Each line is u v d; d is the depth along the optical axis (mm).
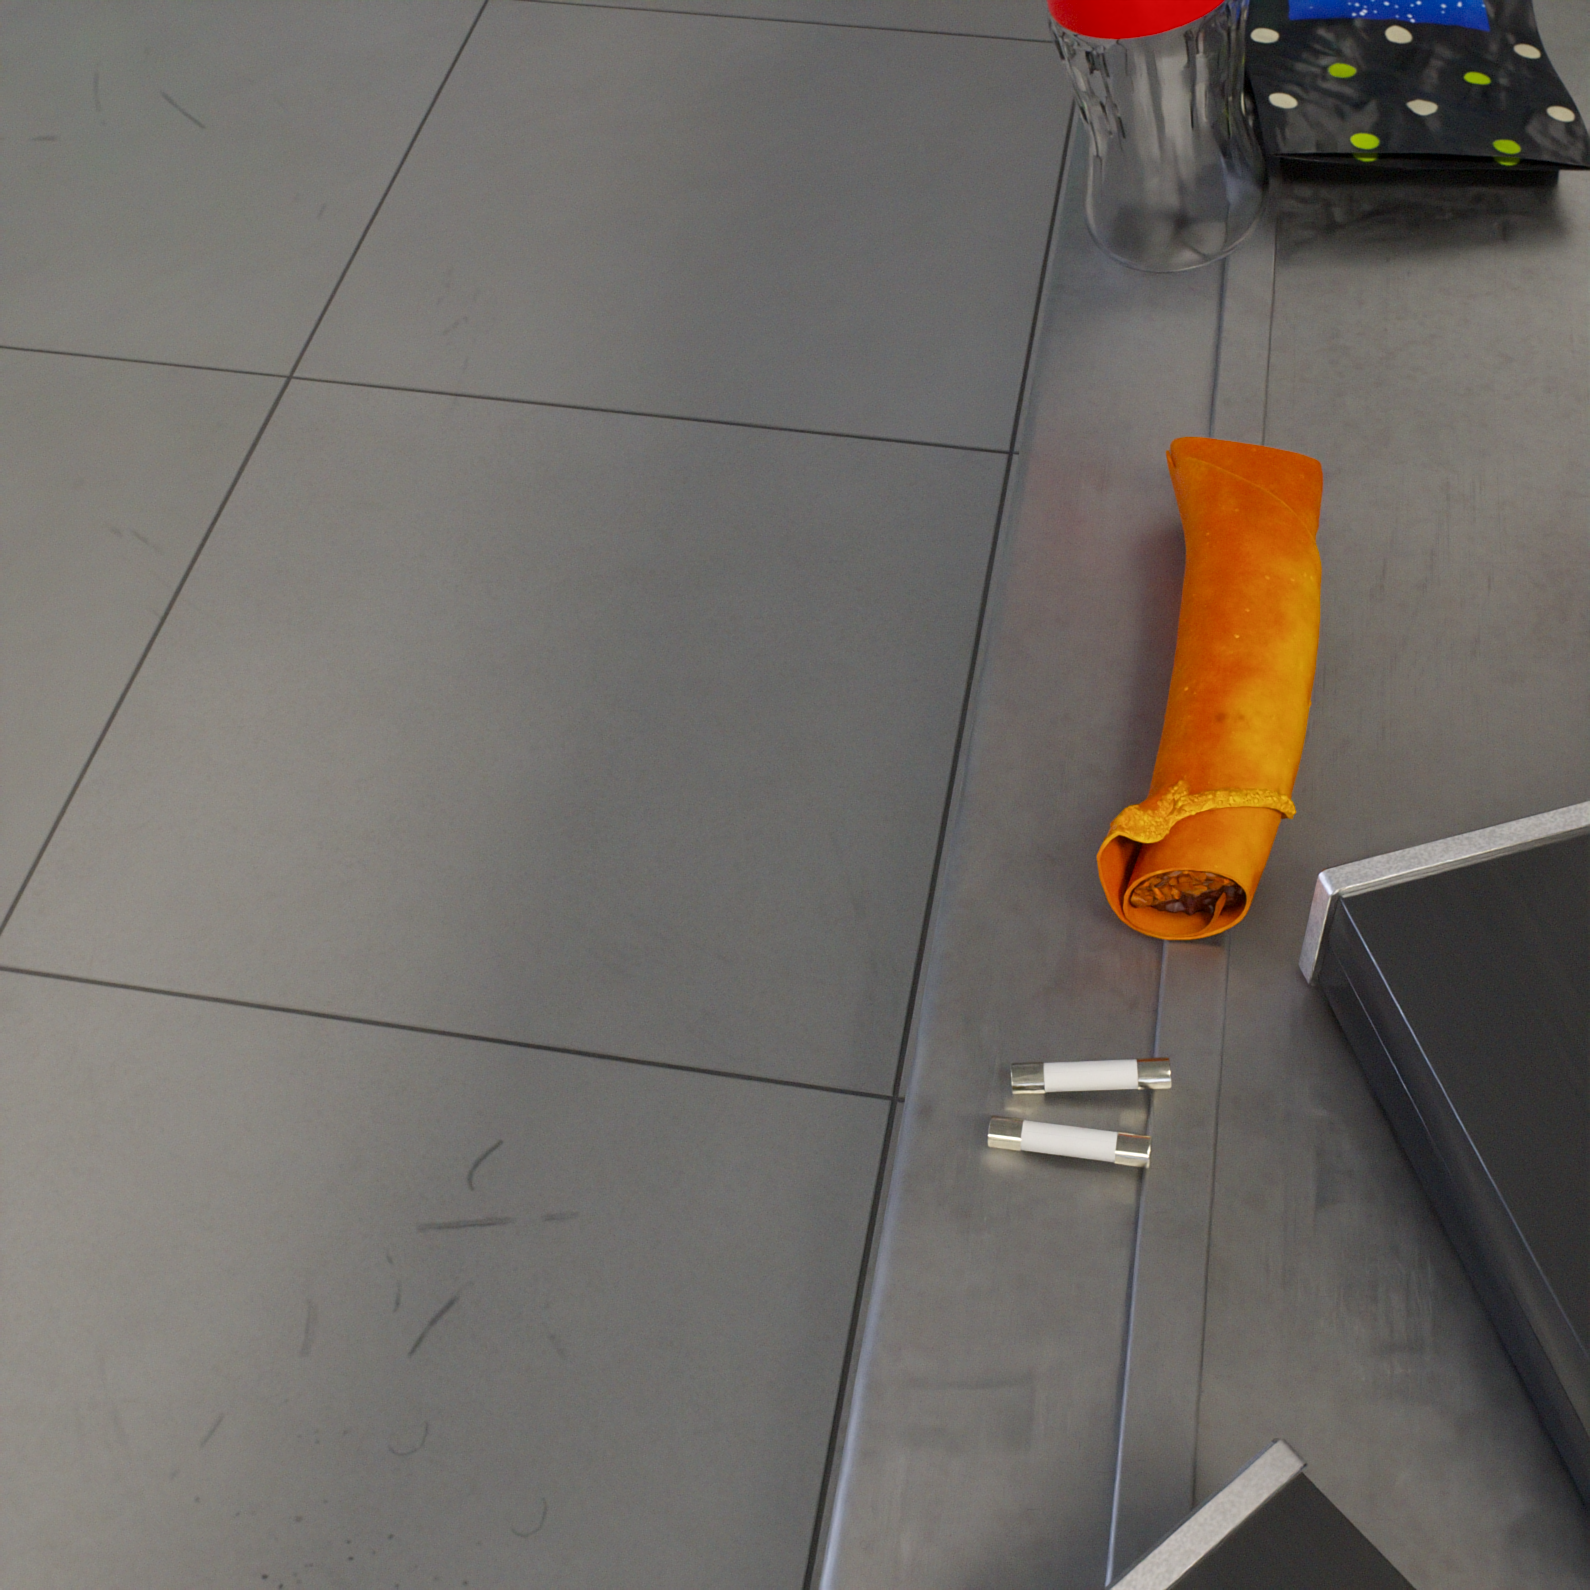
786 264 1981
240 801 1574
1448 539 520
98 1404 1273
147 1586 1202
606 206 2046
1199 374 562
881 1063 1416
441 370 1891
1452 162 599
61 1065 1428
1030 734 482
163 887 1523
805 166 2082
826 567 1721
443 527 1760
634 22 2259
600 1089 1408
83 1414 1269
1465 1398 379
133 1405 1272
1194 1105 415
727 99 2161
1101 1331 389
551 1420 1261
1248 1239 400
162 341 1926
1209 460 507
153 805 1573
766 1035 1432
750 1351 1286
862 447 1814
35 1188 1368
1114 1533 362
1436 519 525
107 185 2085
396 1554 1211
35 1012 1456
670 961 1473
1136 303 582
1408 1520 365
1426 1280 394
